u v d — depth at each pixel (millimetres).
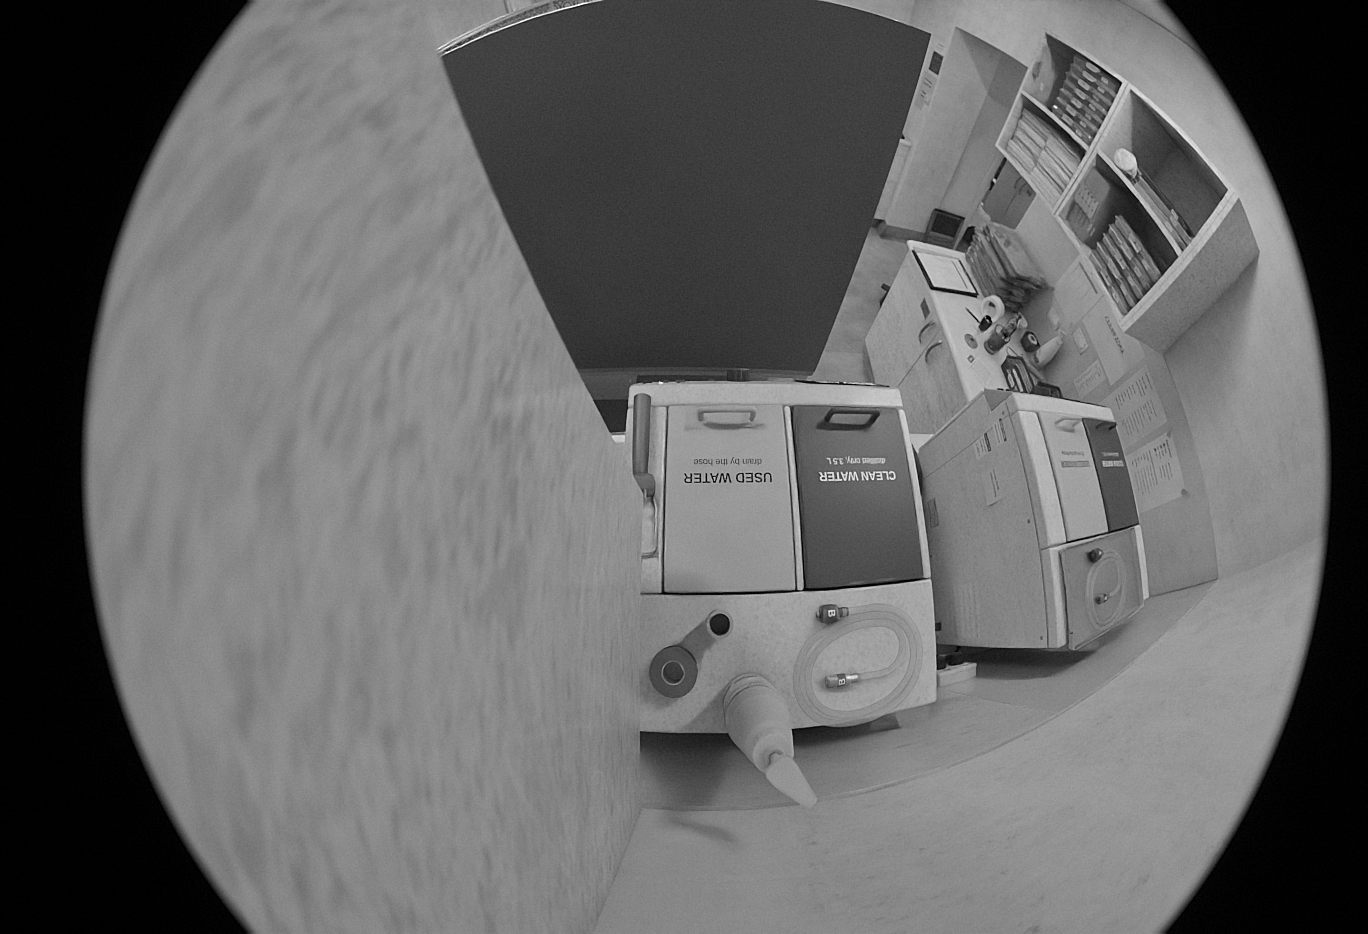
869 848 196
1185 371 443
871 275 2517
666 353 1095
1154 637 312
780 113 454
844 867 179
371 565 56
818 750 429
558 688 151
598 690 211
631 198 622
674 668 449
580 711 175
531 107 418
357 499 54
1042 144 651
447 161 67
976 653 847
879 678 435
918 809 233
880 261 2581
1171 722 106
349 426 51
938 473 896
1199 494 405
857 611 468
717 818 280
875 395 580
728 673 446
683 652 432
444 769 65
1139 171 338
